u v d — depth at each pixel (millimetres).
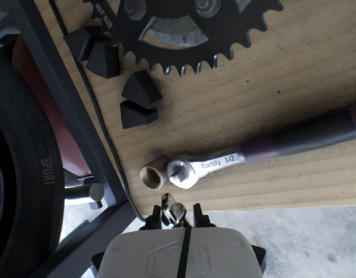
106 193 489
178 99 349
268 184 337
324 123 255
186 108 348
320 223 1270
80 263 401
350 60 252
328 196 309
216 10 214
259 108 305
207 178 376
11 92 430
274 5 197
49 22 399
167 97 355
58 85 437
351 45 247
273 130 308
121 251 179
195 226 252
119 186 495
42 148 451
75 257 396
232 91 312
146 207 458
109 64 350
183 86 338
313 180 309
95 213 2080
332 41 252
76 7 367
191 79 330
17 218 421
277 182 330
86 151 469
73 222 2274
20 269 395
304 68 270
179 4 227
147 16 244
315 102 278
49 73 436
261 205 353
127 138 417
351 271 1293
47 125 459
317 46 259
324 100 273
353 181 291
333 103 271
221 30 220
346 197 300
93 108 426
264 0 198
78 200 479
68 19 381
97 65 349
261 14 202
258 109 306
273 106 298
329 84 266
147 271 158
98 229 436
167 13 235
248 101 308
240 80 303
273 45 275
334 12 244
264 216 1394
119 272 159
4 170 472
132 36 259
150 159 412
